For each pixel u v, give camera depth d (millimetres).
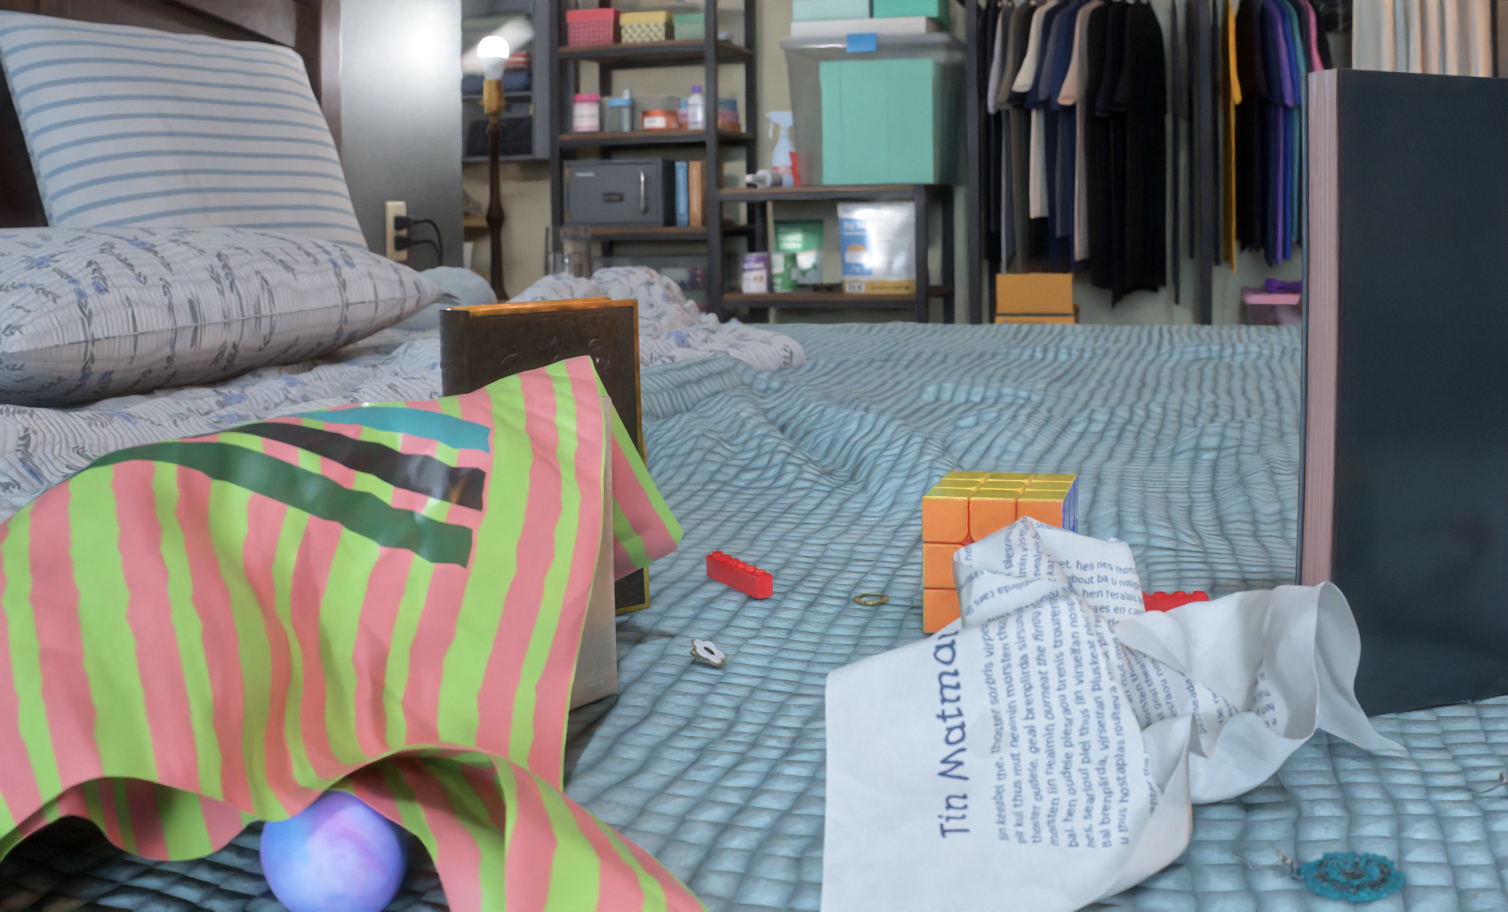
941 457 848
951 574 559
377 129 2593
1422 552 450
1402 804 378
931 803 359
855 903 333
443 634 386
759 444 915
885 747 373
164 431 857
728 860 362
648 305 1885
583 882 302
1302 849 357
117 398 1031
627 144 4480
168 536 318
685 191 4132
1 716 257
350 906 300
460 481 400
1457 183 441
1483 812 368
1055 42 3788
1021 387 1263
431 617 385
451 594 389
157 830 297
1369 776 401
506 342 545
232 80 1868
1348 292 433
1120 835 353
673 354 1404
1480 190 443
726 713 477
